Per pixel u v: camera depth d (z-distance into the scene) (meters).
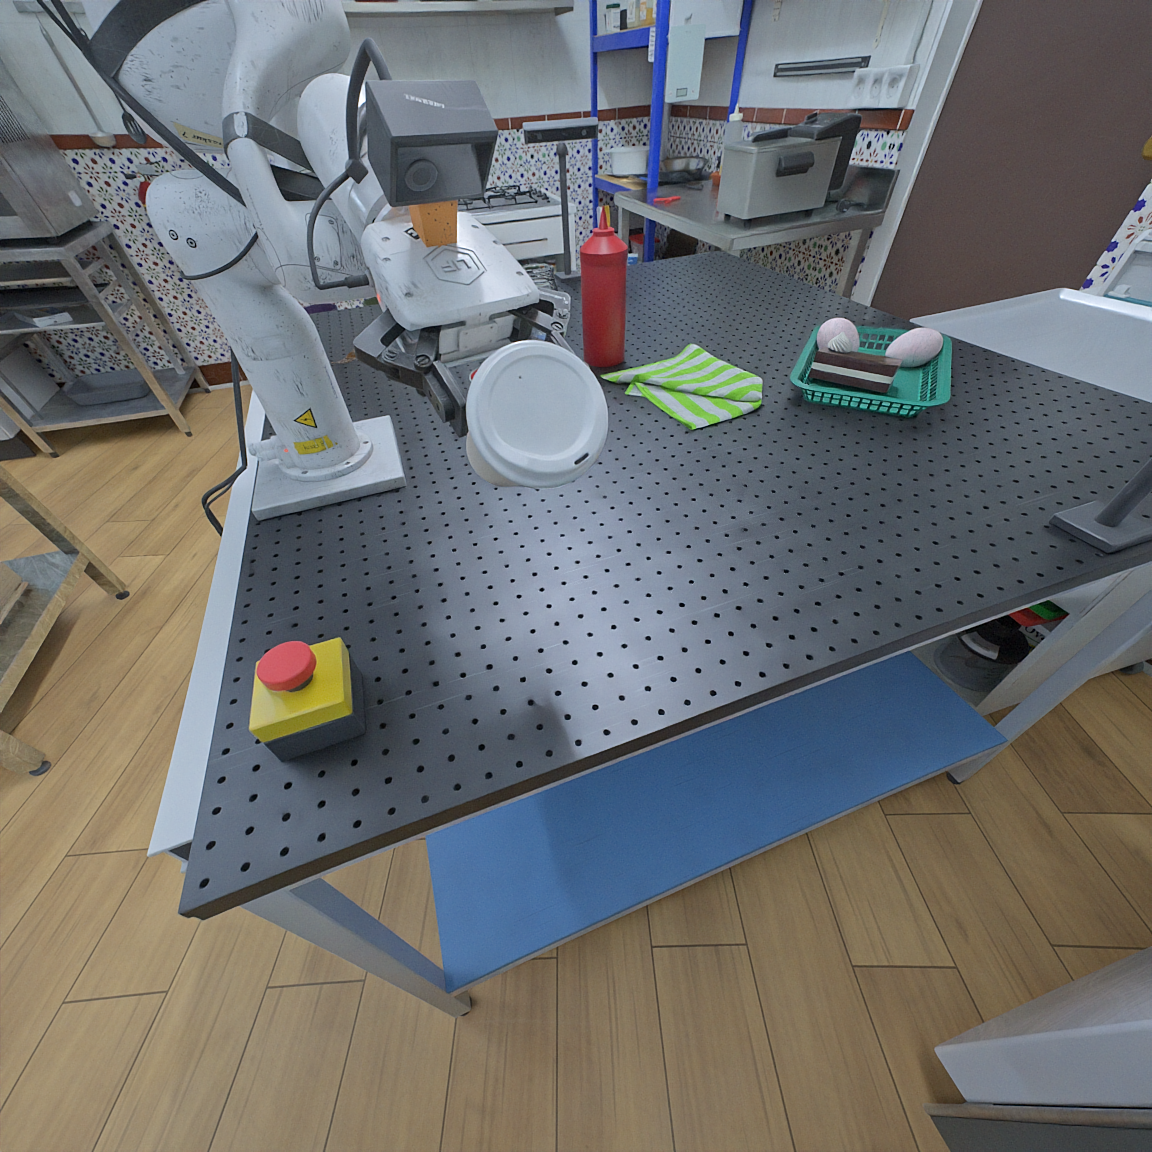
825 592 0.521
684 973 0.977
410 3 2.150
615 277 0.846
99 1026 0.982
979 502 0.612
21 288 2.405
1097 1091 0.569
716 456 0.712
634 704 0.439
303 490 0.668
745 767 1.023
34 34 2.125
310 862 0.363
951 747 1.035
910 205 1.773
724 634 0.488
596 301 0.870
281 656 0.395
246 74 0.392
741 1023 0.926
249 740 0.432
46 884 1.156
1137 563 0.557
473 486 0.688
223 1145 0.867
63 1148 0.881
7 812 1.276
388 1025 0.948
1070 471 0.646
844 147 1.678
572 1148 0.837
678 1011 0.940
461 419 0.326
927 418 0.758
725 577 0.543
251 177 0.406
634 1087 0.878
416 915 1.064
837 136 1.655
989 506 0.606
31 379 2.635
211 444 2.559
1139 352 0.993
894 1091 0.868
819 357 0.823
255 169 0.402
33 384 2.636
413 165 0.297
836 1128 0.842
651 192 2.254
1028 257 1.502
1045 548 0.551
